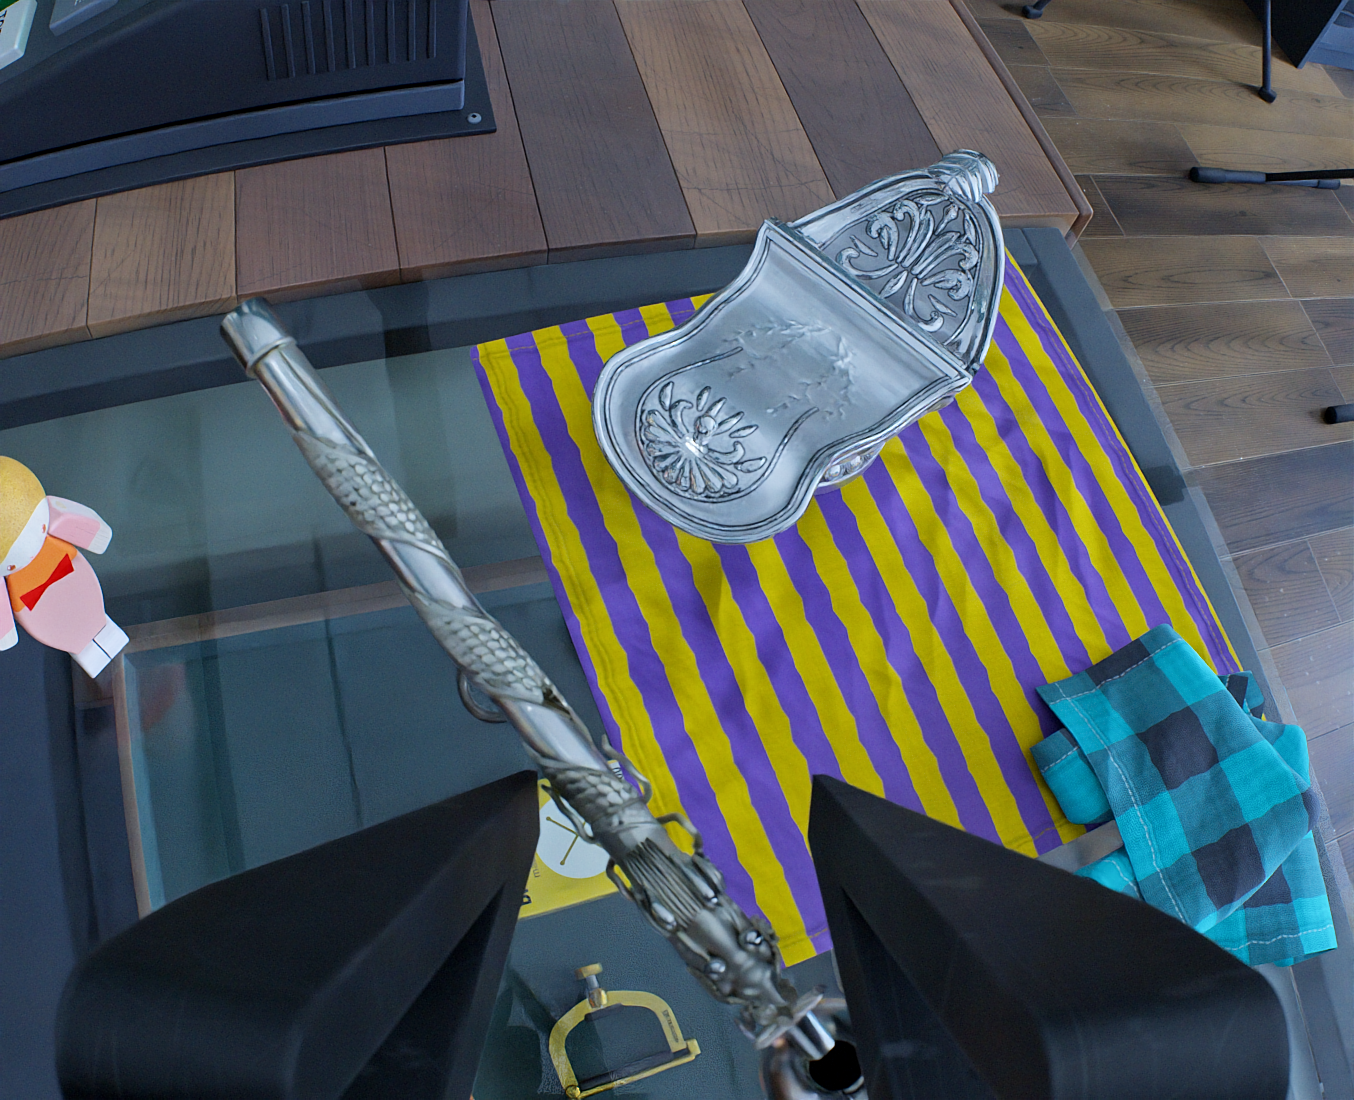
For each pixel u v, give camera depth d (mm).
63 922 506
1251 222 2018
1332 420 1797
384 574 702
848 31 568
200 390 478
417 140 480
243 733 593
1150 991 71
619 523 413
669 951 582
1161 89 2165
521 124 496
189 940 76
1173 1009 69
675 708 386
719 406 328
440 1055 105
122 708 560
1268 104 2247
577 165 489
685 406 326
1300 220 2063
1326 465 1764
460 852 105
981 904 92
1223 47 2321
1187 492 477
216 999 68
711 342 349
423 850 105
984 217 377
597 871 576
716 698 390
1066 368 483
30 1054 408
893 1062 106
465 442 587
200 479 544
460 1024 108
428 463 596
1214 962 74
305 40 420
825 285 371
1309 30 2278
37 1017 431
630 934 583
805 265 372
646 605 401
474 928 119
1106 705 402
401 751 606
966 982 83
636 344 331
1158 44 2253
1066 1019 69
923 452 449
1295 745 401
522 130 494
